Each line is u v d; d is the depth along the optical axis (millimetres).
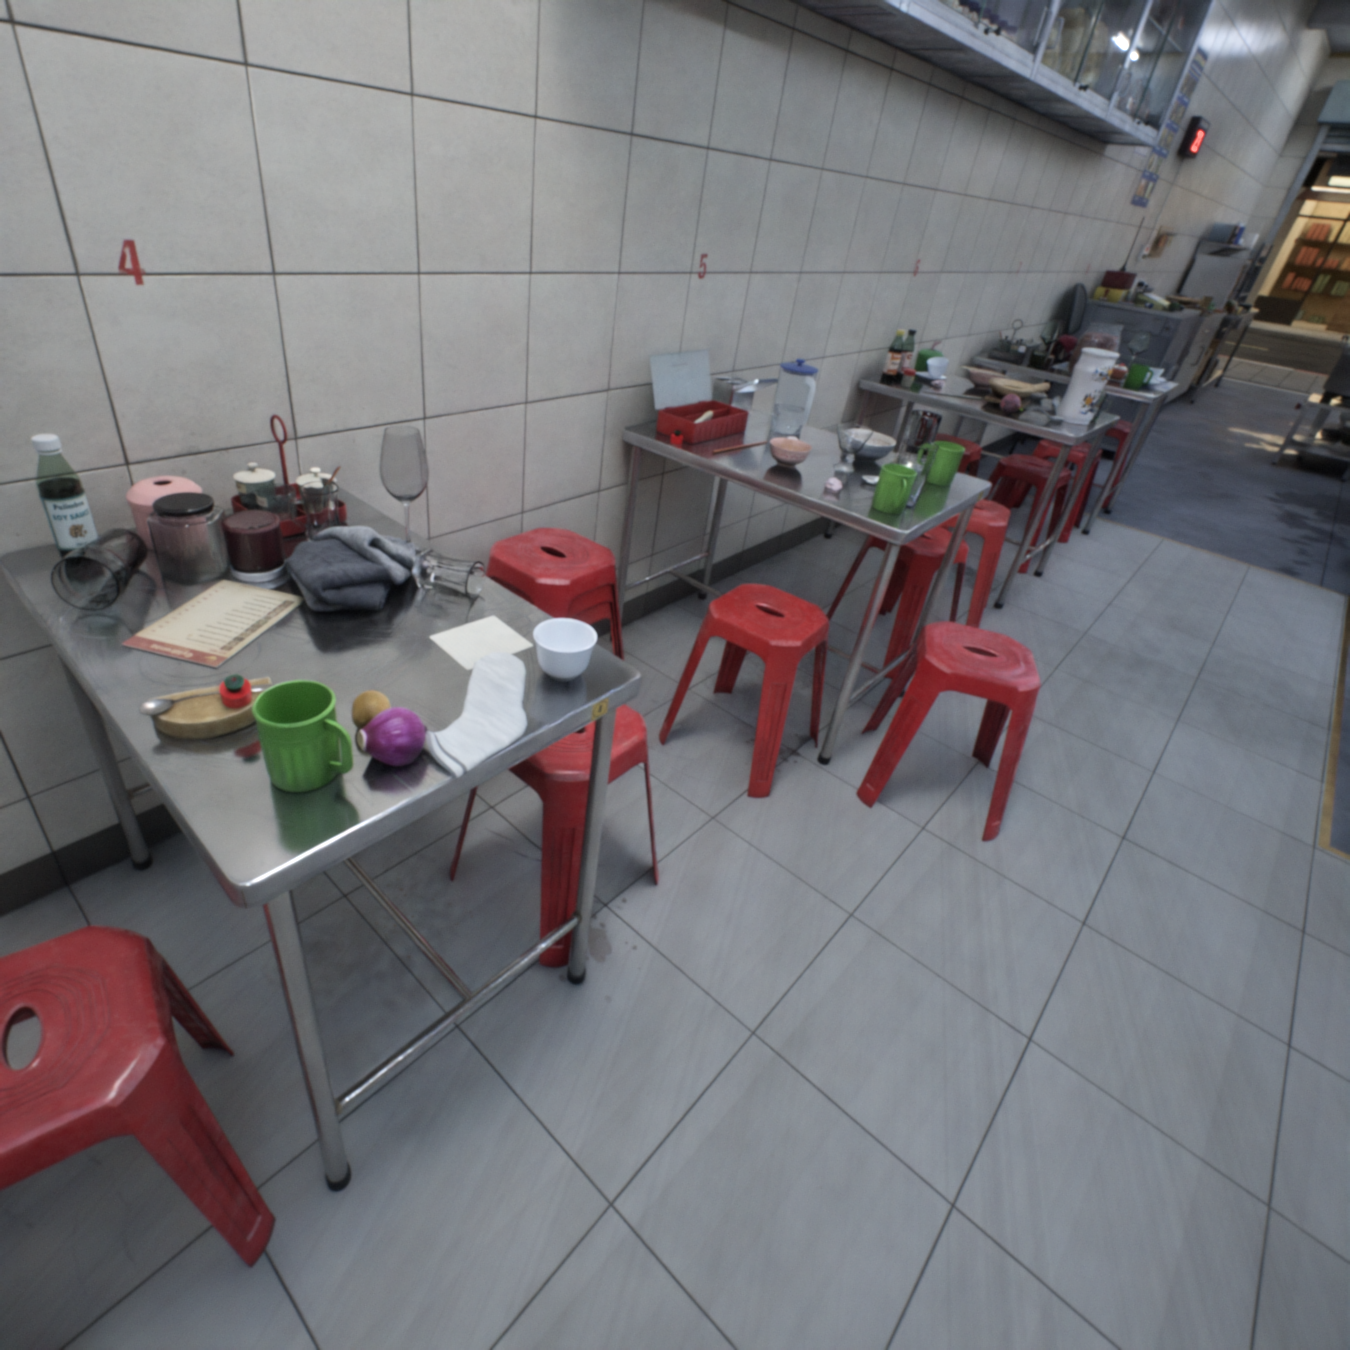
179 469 1361
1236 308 7711
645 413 2260
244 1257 1042
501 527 2023
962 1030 1484
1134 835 2022
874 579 3240
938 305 3473
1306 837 2091
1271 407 8006
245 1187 1036
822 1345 1054
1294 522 4584
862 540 3604
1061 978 1612
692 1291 1090
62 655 1034
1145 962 1671
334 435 1554
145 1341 985
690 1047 1397
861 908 1715
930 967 1600
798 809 1971
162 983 981
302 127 1269
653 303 2080
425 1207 1142
